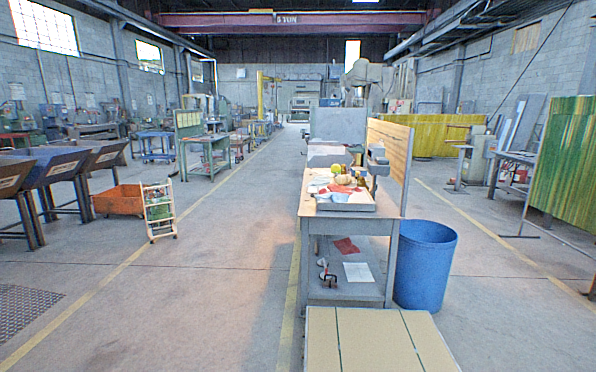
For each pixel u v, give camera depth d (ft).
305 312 7.062
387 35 75.106
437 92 44.593
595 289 8.048
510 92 29.703
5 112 25.116
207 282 8.933
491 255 10.650
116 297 8.216
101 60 38.395
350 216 6.632
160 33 49.223
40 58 28.046
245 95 80.532
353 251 9.493
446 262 7.171
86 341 6.692
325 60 77.479
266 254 10.622
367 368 5.471
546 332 7.042
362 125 15.824
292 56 77.601
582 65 21.765
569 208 9.789
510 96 29.692
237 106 63.873
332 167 10.829
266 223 13.390
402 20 46.409
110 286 8.709
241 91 80.289
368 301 8.114
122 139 39.173
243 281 8.995
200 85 71.861
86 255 10.475
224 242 11.524
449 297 8.305
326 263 8.646
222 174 22.673
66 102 33.079
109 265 9.837
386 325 6.542
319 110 15.715
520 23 28.187
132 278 9.114
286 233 12.363
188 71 62.938
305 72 78.122
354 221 6.759
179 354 6.360
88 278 9.100
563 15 23.517
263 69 78.428
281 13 46.615
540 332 7.041
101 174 22.434
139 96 46.884
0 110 25.558
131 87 44.793
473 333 6.997
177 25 47.979
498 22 28.598
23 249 10.876
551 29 24.688
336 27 51.842
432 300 7.463
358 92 26.706
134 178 21.296
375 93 27.116
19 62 27.747
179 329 7.065
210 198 16.888
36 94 29.504
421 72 53.920
